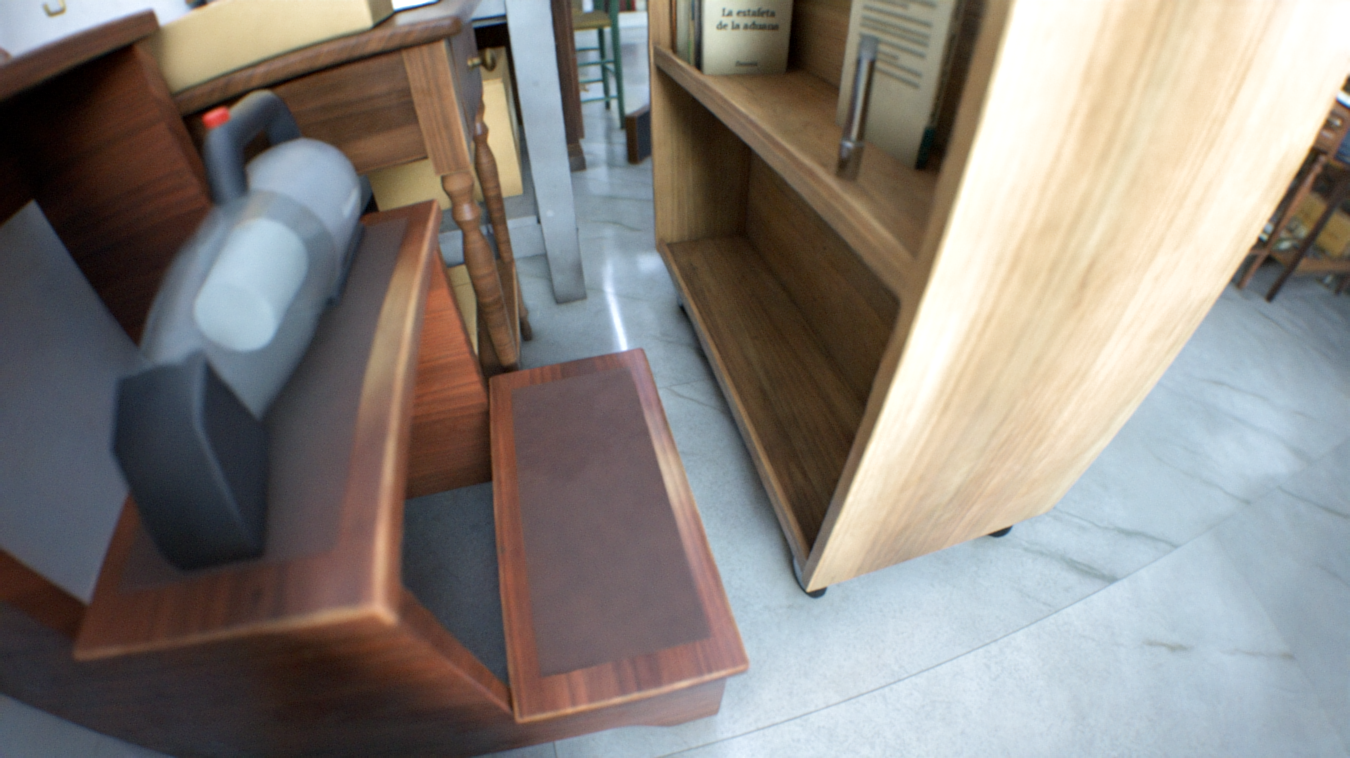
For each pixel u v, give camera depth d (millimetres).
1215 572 710
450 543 763
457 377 586
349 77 380
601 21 1546
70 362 338
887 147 447
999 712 604
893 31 378
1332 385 1068
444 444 660
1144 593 696
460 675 314
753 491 827
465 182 492
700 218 1039
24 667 183
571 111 1463
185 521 193
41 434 298
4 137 210
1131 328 377
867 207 370
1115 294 335
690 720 603
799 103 550
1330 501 795
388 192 947
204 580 206
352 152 434
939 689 629
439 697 338
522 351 1035
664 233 1046
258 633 196
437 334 535
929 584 725
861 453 416
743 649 435
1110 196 259
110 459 383
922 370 344
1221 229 305
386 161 453
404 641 259
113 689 226
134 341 403
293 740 357
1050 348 366
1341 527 749
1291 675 576
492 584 723
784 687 639
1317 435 927
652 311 1114
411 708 345
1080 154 231
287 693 280
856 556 568
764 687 639
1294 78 199
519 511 519
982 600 706
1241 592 681
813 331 883
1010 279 296
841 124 495
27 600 155
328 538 224
